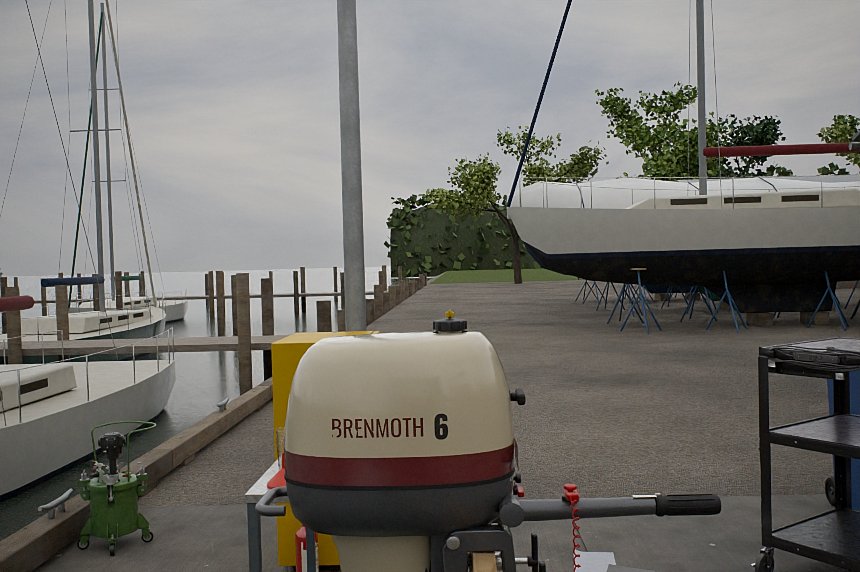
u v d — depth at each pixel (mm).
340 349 1584
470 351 1584
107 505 4323
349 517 1562
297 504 1605
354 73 4567
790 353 3626
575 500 1532
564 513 1568
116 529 4337
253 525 2416
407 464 1542
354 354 1570
